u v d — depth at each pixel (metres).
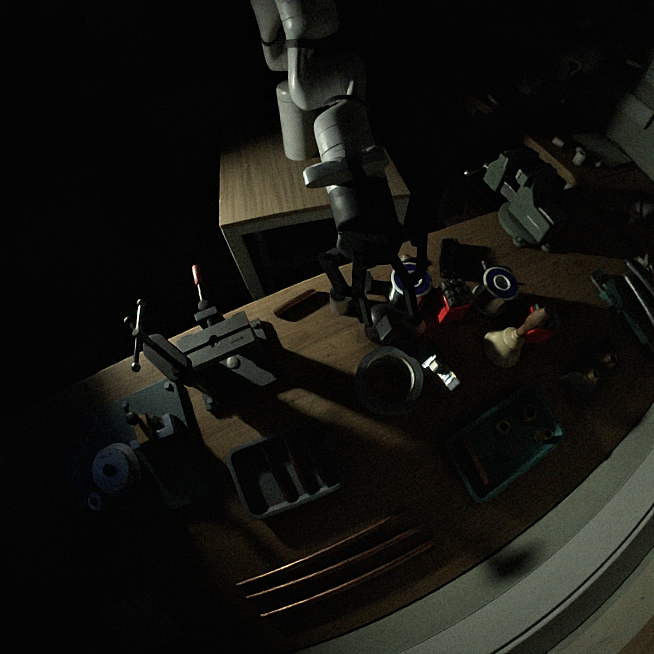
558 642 0.157
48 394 1.195
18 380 1.216
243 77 2.919
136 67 1.834
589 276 0.648
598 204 0.759
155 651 0.322
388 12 1.744
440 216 1.700
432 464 0.484
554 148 0.894
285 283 1.666
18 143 1.684
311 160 0.771
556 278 0.643
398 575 0.407
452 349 0.570
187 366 0.394
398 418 0.518
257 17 0.390
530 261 0.662
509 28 1.065
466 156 1.324
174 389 0.526
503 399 0.528
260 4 0.346
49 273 1.032
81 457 0.463
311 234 1.816
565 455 0.477
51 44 1.186
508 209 0.702
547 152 0.879
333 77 0.321
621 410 0.506
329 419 0.518
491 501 0.452
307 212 0.709
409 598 0.388
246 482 0.469
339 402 0.531
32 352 1.137
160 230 1.865
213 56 2.981
